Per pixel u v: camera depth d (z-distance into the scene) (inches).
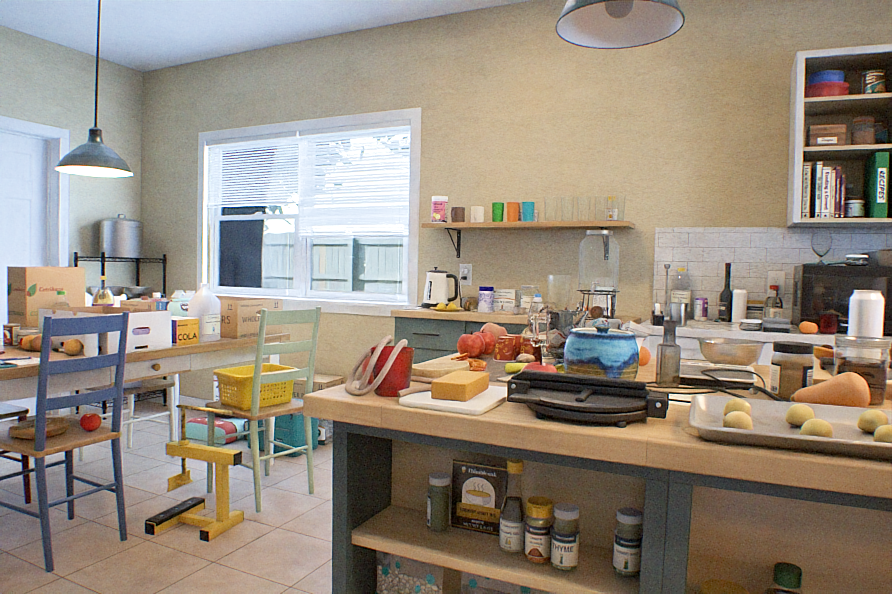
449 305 132.60
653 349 106.54
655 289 128.72
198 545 95.68
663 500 33.98
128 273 193.12
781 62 116.99
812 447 29.94
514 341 60.20
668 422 36.34
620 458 33.02
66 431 94.60
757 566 38.61
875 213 101.73
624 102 130.32
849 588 36.32
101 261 168.98
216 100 180.36
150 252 194.65
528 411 38.68
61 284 114.48
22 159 165.28
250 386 113.44
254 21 153.22
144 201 195.17
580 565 40.09
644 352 58.32
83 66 175.11
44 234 172.13
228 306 125.04
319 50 163.79
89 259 171.51
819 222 105.28
